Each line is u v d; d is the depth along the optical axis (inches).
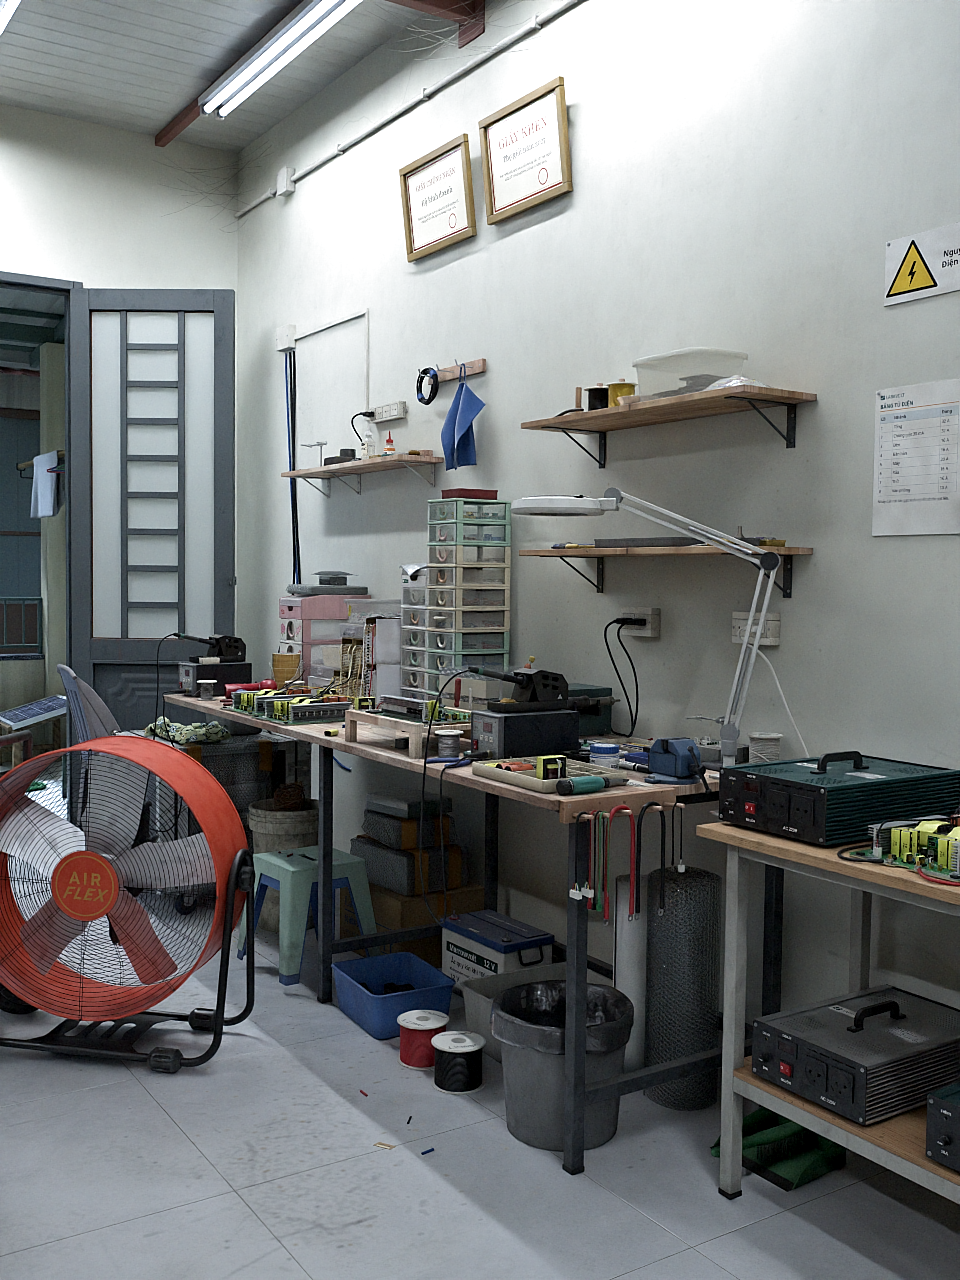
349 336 174.63
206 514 194.44
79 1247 81.90
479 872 148.15
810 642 103.71
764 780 85.84
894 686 96.54
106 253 197.16
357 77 171.21
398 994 118.82
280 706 134.51
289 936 131.81
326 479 181.72
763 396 100.46
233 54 168.67
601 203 126.25
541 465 135.93
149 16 157.39
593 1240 83.54
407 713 111.15
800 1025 86.40
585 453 129.23
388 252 164.55
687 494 116.16
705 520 114.16
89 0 153.14
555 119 130.22
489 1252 81.91
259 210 201.09
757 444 108.45
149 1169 92.76
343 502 177.14
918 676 94.63
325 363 181.33
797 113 103.87
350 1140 97.94
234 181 208.35
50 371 287.86
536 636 137.30
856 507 99.37
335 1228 84.69
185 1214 86.31
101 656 194.75
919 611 94.45
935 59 92.35
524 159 135.66
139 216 199.78
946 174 91.73
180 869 115.20
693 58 114.41
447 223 150.17
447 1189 90.28
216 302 191.65
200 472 194.12
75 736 195.46
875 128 97.11
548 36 133.43
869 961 96.49
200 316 192.89
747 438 109.46
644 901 109.99
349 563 175.87
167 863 114.92
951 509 91.74
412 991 119.56
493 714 104.21
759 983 109.38
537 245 135.83
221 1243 82.62
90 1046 112.76
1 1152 95.17
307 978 137.15
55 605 291.11
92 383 193.69
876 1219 86.70
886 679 97.17
